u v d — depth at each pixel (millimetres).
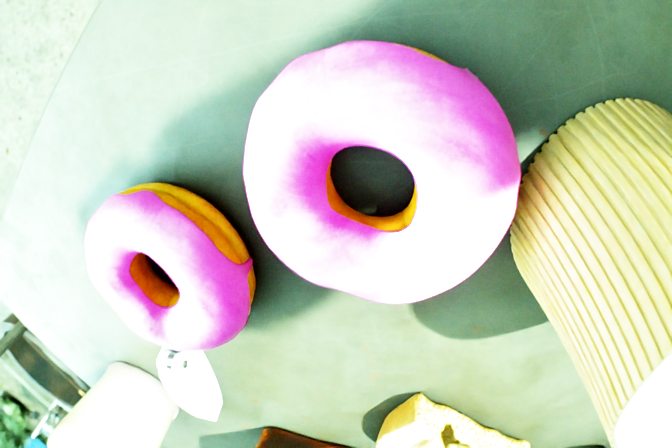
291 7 123
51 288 297
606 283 69
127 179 198
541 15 90
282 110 110
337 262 132
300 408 256
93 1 1093
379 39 119
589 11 80
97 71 167
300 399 250
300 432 276
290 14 125
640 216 63
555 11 86
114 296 196
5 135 1619
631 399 52
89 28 156
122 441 255
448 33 108
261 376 250
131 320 201
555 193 100
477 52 107
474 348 173
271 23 129
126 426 265
